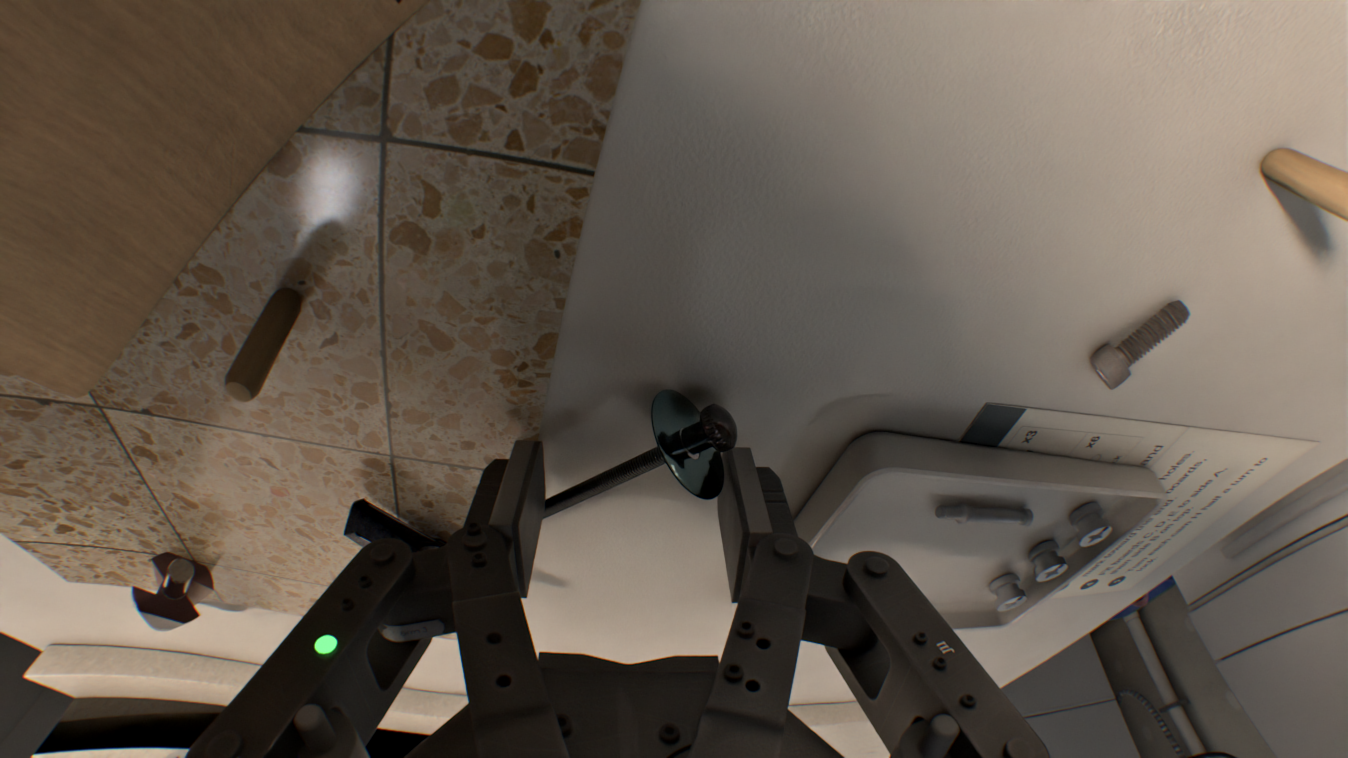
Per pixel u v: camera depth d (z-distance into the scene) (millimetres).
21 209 96
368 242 119
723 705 87
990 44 101
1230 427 205
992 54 102
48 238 101
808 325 149
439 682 308
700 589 241
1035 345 160
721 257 133
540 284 132
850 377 163
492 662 90
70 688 267
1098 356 159
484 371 148
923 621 111
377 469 172
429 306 133
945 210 128
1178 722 1872
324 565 210
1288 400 197
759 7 96
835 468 184
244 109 90
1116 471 202
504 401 156
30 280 107
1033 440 191
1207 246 138
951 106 110
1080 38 99
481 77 99
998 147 117
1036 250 137
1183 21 97
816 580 127
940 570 246
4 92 83
